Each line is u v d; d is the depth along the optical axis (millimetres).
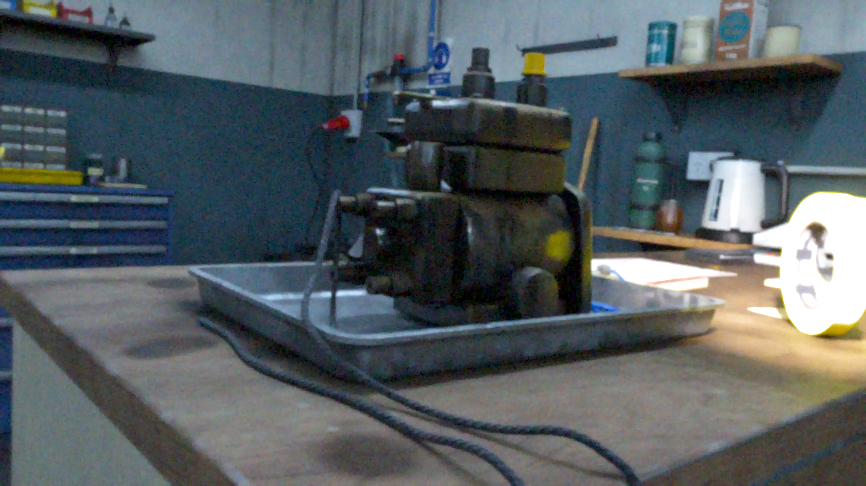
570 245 562
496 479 278
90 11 2727
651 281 823
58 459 528
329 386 383
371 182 3386
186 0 3132
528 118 525
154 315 527
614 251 2323
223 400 349
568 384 417
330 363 397
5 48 2717
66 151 2756
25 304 568
